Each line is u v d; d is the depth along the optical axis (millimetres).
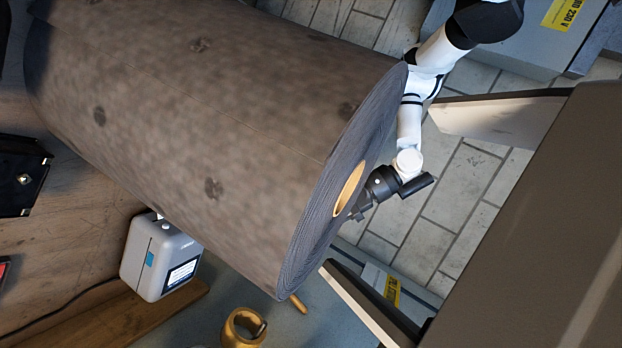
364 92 214
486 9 491
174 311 685
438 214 1489
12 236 404
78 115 301
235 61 240
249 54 243
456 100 129
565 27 1123
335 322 949
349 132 213
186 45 254
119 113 270
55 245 467
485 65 1375
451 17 603
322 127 202
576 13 1109
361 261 1495
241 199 226
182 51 252
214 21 271
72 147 362
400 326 88
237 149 224
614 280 56
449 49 627
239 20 275
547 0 1140
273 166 213
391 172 722
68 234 478
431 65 694
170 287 595
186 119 241
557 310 57
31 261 445
